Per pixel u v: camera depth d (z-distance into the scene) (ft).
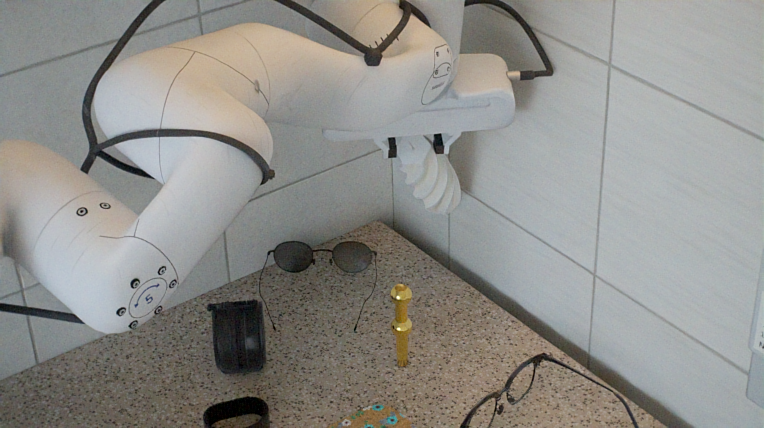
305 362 4.803
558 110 4.498
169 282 3.160
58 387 4.723
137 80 3.201
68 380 4.755
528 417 4.518
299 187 5.261
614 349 4.703
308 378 4.726
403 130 4.467
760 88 3.723
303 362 4.803
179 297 5.126
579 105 4.398
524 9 4.461
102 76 3.305
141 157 3.204
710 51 3.831
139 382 4.734
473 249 5.237
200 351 4.874
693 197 4.100
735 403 4.270
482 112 4.442
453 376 4.713
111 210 3.141
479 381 4.685
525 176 4.784
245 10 4.740
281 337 4.931
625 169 4.318
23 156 3.207
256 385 4.701
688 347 4.366
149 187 4.815
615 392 4.458
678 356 4.425
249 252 5.247
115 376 4.766
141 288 3.085
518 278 5.047
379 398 4.623
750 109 3.781
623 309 4.581
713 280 4.155
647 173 4.237
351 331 4.950
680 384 4.467
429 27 3.930
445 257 5.433
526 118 4.660
